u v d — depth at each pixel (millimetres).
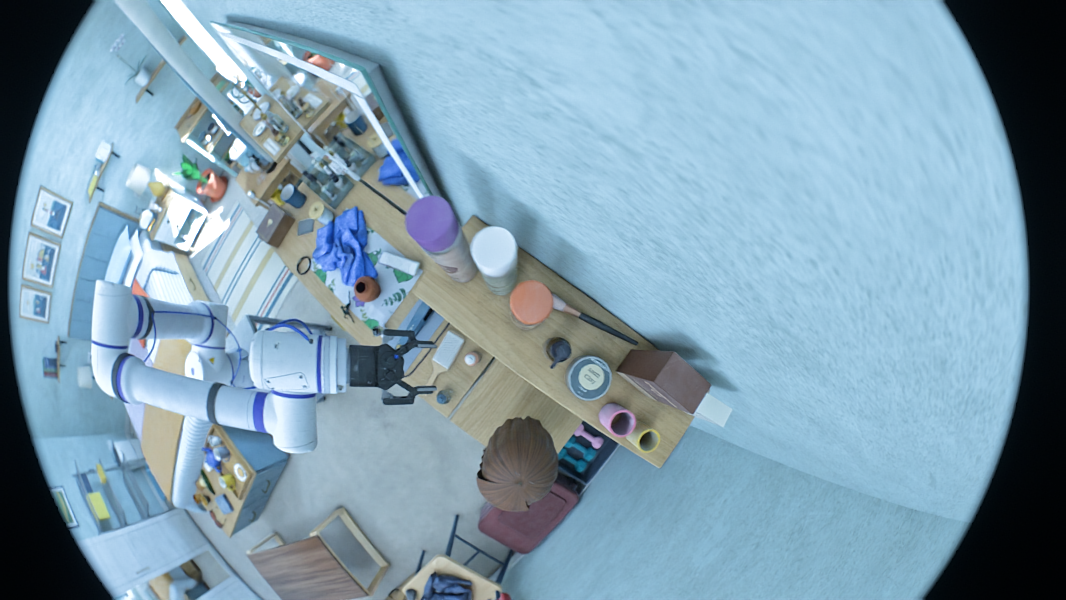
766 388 302
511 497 604
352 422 1676
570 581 950
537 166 258
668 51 96
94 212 738
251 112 811
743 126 101
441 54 185
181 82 1070
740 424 544
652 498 1006
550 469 631
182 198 1522
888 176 55
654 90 119
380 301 1048
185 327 595
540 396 999
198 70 505
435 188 508
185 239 1769
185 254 1802
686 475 936
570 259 414
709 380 444
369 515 1560
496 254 324
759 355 255
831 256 110
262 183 1425
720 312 251
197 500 1026
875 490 218
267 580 1041
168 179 1416
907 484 123
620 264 321
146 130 985
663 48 96
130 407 1002
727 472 761
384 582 1448
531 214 365
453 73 201
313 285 1057
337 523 1532
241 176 1440
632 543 881
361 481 1605
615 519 1095
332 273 1065
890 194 59
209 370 748
